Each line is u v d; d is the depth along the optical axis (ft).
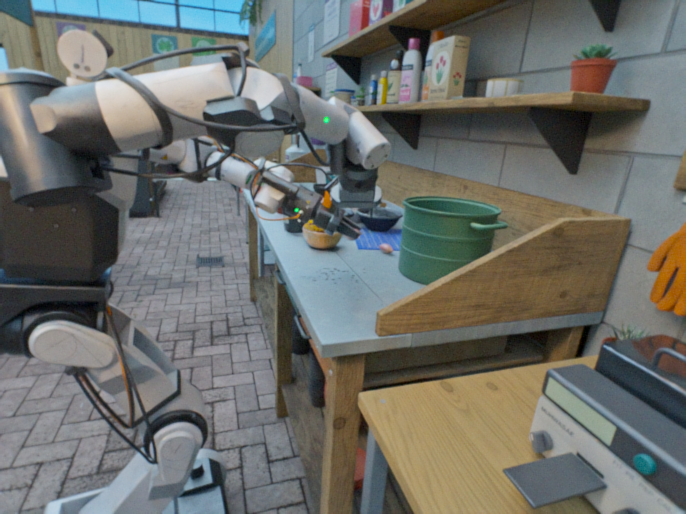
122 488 3.165
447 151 5.425
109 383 2.652
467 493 1.858
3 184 1.936
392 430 2.219
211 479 4.086
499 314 2.930
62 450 5.185
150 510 3.194
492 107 3.508
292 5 14.247
